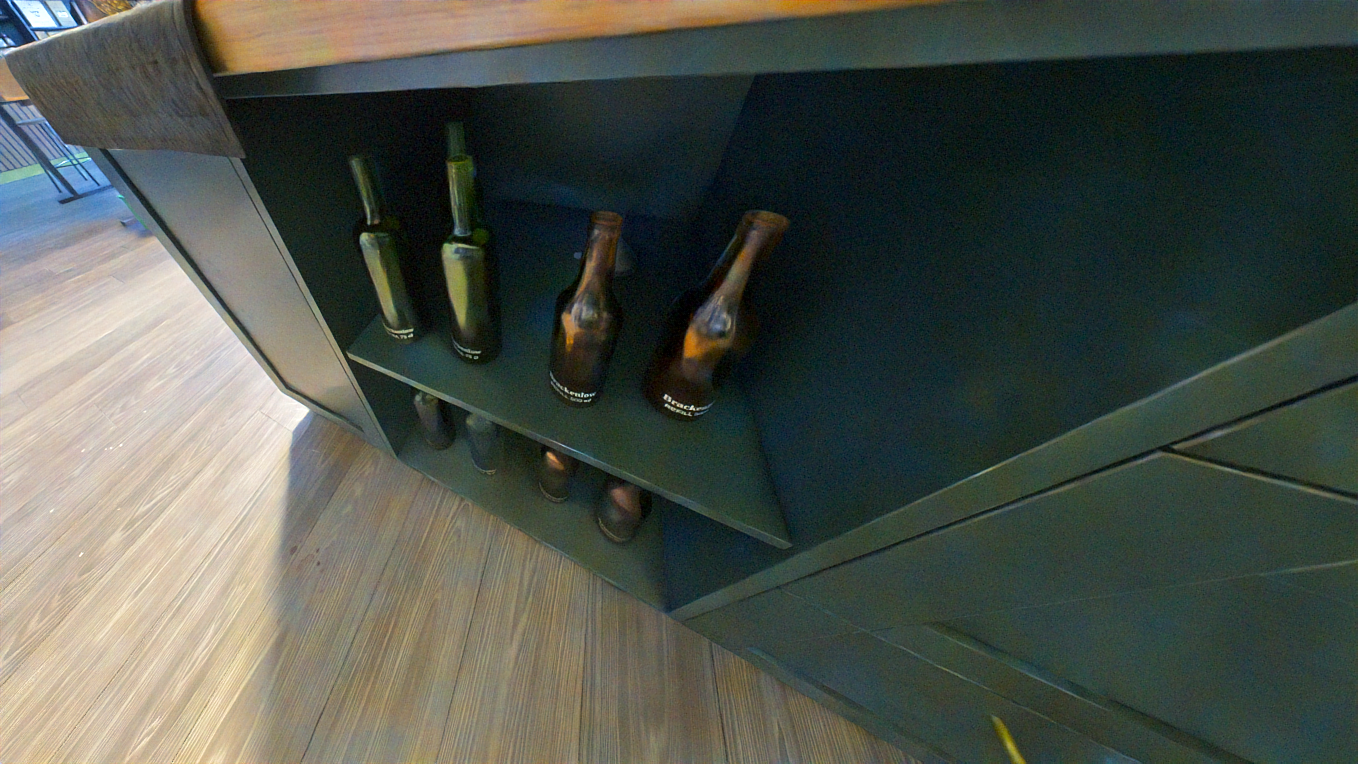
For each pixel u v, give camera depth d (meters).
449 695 0.495
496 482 0.630
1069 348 0.134
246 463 0.814
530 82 0.146
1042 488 0.146
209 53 0.189
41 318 1.420
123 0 0.311
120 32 0.202
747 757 0.430
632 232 0.658
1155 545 0.138
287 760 0.464
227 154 0.217
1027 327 0.147
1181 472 0.121
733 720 0.454
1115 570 0.152
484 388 0.403
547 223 0.723
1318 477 0.106
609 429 0.347
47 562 0.687
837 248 0.270
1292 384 0.098
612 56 0.127
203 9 0.172
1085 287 0.132
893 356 0.207
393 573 0.616
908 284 0.205
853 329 0.240
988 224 0.169
